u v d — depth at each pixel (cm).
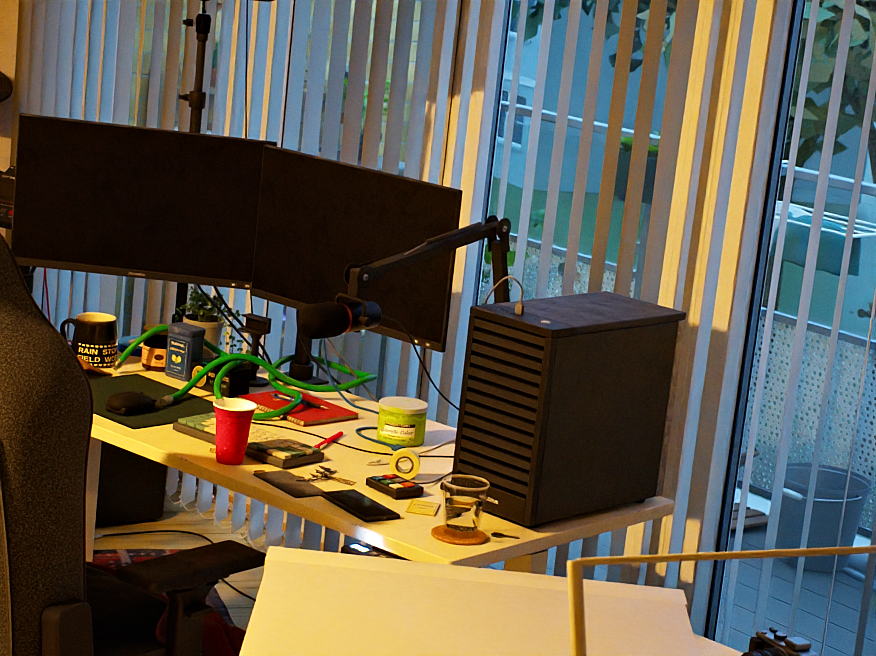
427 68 509.4
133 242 442.5
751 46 450.0
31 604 330.2
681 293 448.1
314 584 293.5
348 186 417.5
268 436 393.2
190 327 436.8
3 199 607.5
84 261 443.5
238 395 425.5
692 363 470.8
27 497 324.2
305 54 548.3
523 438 358.8
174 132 437.5
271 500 367.3
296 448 387.2
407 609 287.6
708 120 463.1
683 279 447.6
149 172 439.3
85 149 438.5
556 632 285.1
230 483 373.9
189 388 422.1
